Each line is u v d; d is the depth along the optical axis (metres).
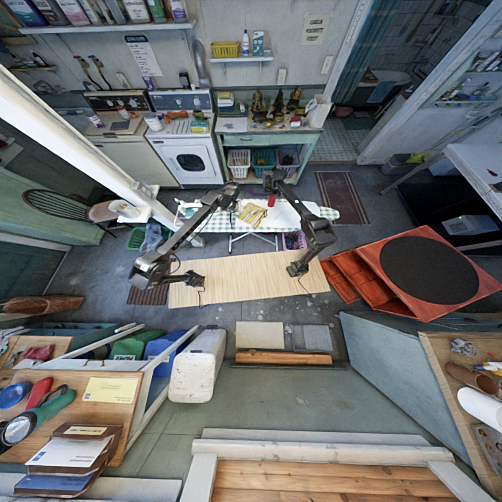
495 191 1.142
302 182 2.321
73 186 1.935
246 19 1.112
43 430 0.613
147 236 1.682
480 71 1.309
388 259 0.958
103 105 1.547
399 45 2.486
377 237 1.880
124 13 1.049
